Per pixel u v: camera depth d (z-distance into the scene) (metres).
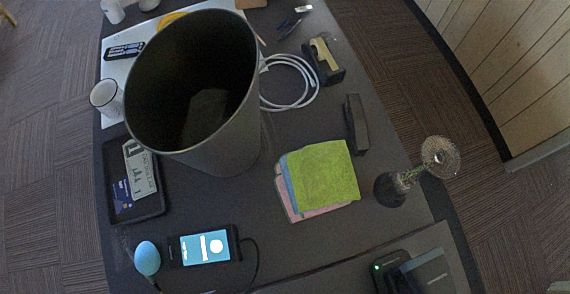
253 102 0.408
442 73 1.766
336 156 0.621
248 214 0.595
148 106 0.430
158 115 0.467
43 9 2.112
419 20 1.944
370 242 0.575
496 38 1.301
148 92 0.429
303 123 0.675
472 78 1.618
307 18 0.809
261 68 0.726
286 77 0.724
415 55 1.815
